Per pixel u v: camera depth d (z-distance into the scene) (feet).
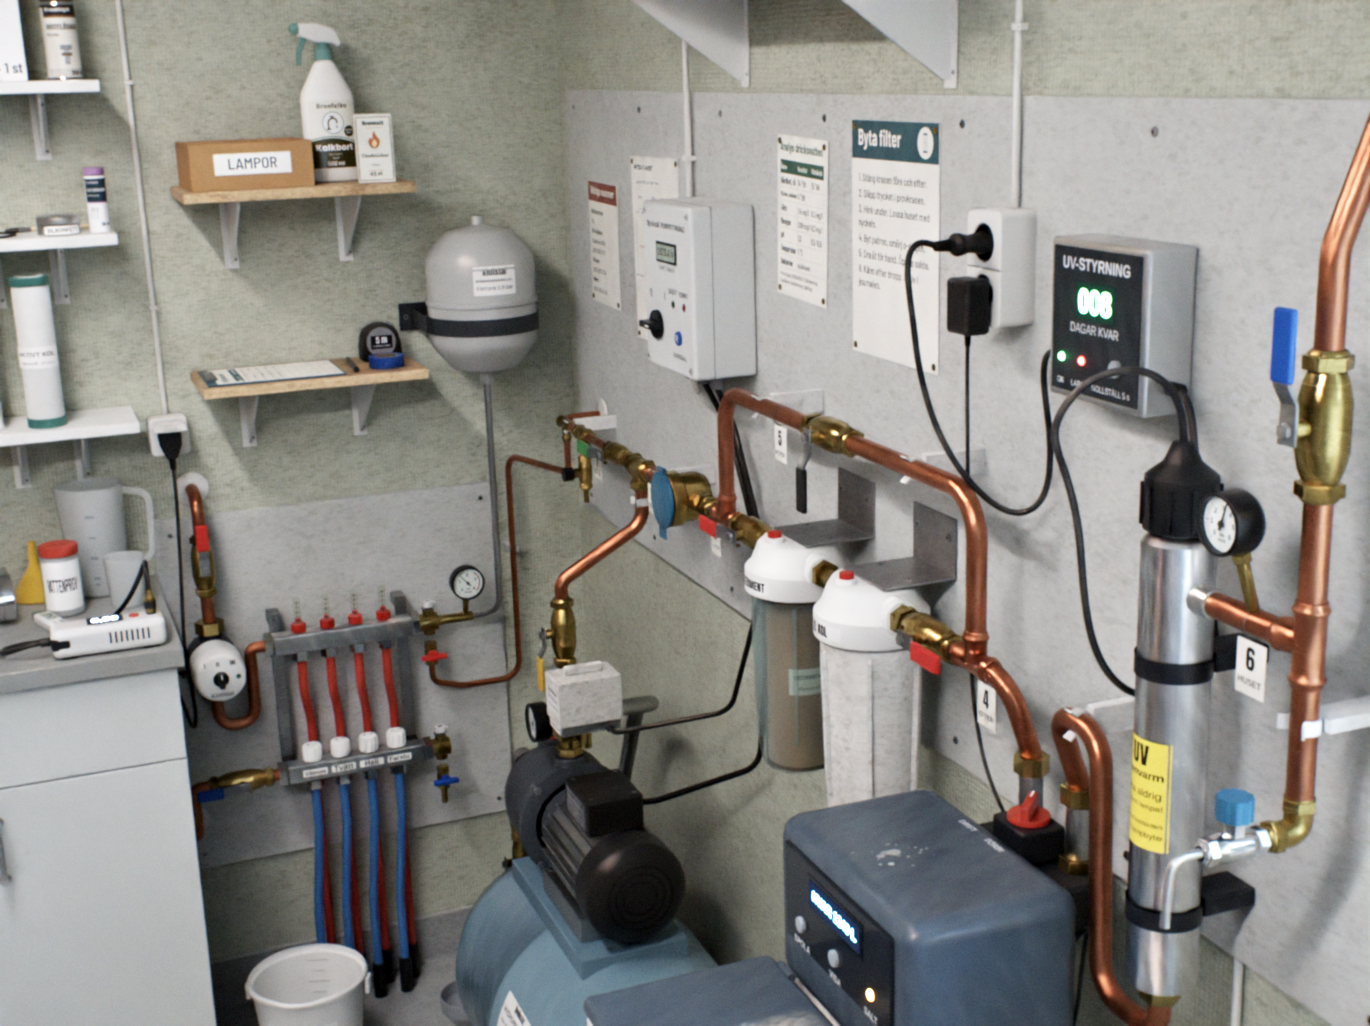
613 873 8.156
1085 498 5.641
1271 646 4.394
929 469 5.977
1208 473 4.644
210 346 9.979
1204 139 4.877
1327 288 4.061
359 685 10.507
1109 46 5.318
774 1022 5.592
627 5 9.150
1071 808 5.524
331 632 10.320
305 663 10.345
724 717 9.114
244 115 9.760
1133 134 5.173
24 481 9.756
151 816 9.034
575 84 10.106
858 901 5.367
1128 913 5.021
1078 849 5.570
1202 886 5.086
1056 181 5.575
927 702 6.843
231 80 9.692
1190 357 5.031
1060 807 6.019
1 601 9.187
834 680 6.525
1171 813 4.853
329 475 10.413
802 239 7.367
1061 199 5.561
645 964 8.349
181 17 9.521
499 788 11.266
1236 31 4.779
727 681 9.008
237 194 9.208
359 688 10.522
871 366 6.935
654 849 8.246
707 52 7.739
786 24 7.400
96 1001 9.153
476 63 10.181
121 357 9.808
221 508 10.216
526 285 9.952
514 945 8.917
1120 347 5.066
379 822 10.900
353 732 10.799
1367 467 4.443
